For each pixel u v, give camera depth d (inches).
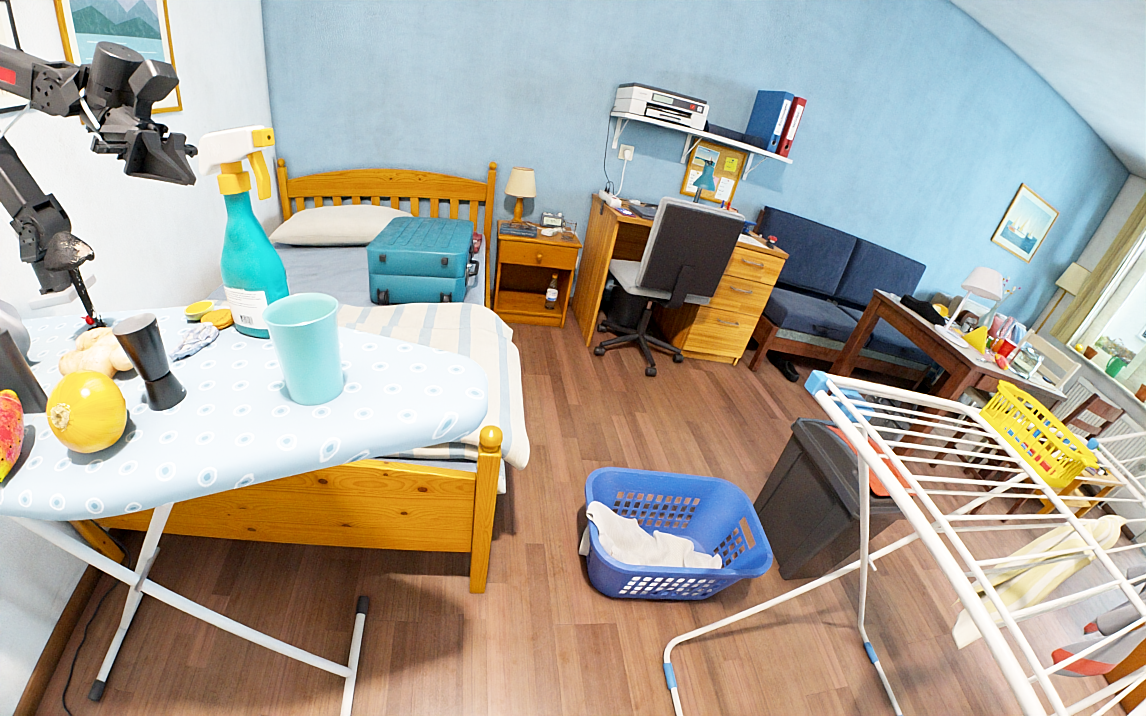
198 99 46.94
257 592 43.97
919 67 57.96
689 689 41.70
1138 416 69.37
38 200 15.91
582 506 58.80
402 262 54.02
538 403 74.57
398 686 39.29
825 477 45.33
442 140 77.21
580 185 85.34
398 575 48.16
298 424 13.75
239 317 16.88
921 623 48.91
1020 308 100.16
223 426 13.29
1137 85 29.18
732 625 47.59
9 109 20.49
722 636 46.46
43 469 10.83
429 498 36.05
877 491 38.42
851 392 20.15
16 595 29.12
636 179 84.19
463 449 36.64
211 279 62.07
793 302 89.30
